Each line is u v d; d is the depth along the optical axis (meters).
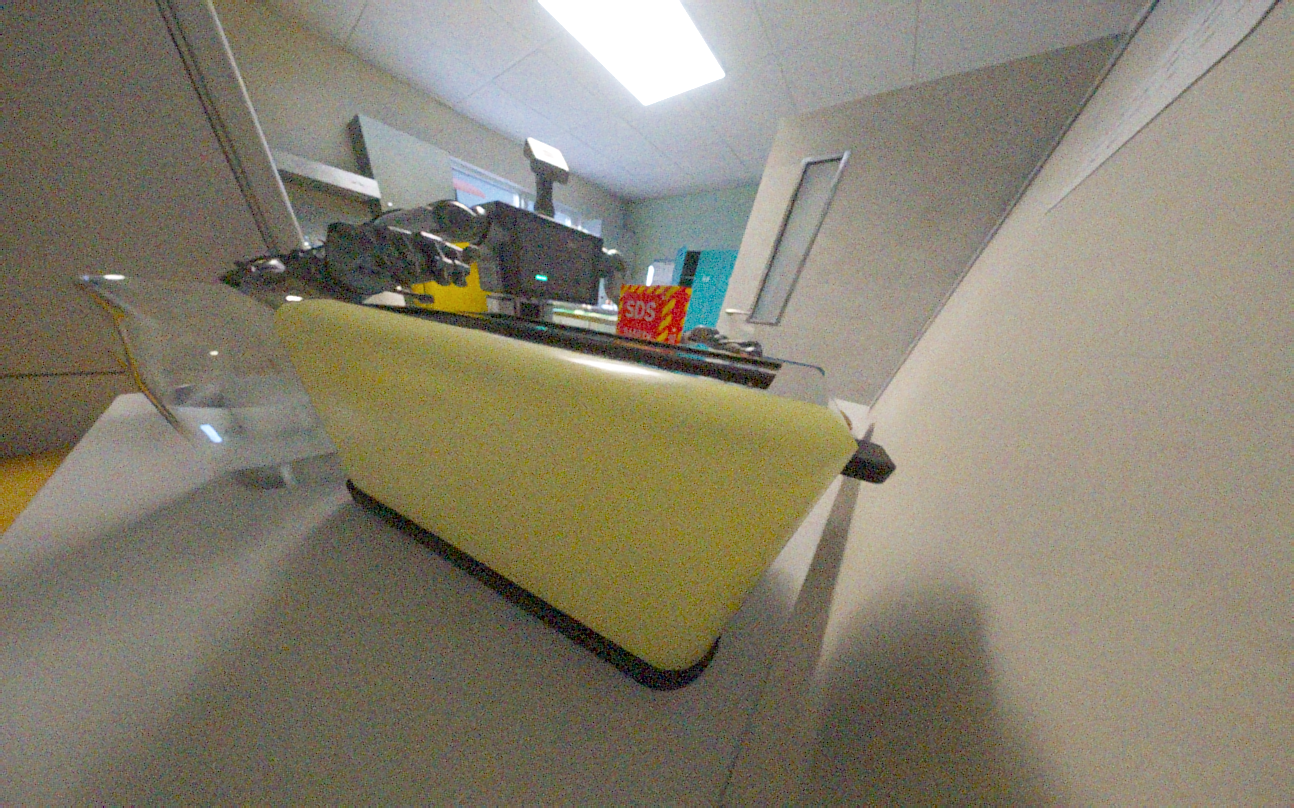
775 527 0.079
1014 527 0.108
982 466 0.155
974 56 1.336
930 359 0.568
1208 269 0.099
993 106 0.924
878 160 1.115
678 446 0.079
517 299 1.058
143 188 0.533
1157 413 0.085
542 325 0.261
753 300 1.554
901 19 1.227
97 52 0.460
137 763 0.105
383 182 2.019
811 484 0.071
